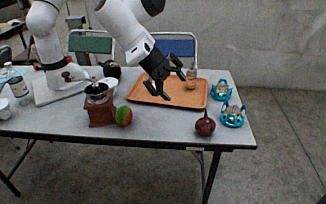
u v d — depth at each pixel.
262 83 2.295
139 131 0.777
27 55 1.884
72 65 1.007
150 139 0.744
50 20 0.778
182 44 1.537
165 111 0.874
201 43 2.066
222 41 2.031
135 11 0.559
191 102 0.920
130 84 1.054
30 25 0.740
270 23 1.858
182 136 0.756
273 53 2.056
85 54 2.324
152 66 0.578
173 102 0.920
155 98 0.945
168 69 0.619
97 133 0.768
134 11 0.560
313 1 1.697
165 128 0.790
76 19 2.044
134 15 0.537
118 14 0.497
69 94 0.960
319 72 2.141
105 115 0.786
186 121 0.823
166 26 1.982
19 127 0.790
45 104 0.917
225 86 0.932
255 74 2.228
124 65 2.291
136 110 0.880
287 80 2.241
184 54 1.550
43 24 0.755
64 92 0.971
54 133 0.765
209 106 0.902
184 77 0.664
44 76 1.106
